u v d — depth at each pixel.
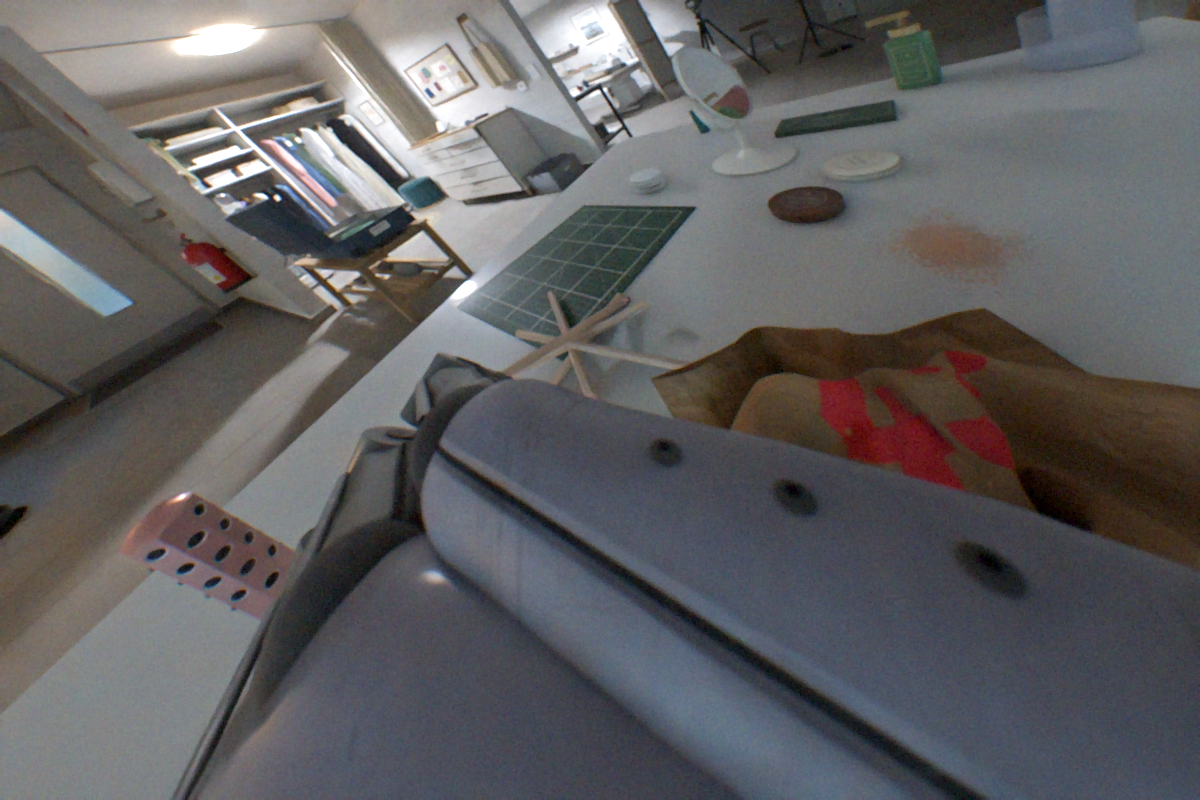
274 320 2.716
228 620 0.244
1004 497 0.133
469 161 3.127
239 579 0.141
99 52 2.322
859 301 0.281
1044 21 2.310
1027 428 0.164
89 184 3.111
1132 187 0.281
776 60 4.380
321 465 0.339
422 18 3.023
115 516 1.369
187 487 1.363
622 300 0.378
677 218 0.503
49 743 0.218
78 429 2.253
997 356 0.209
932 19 3.375
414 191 4.138
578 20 6.757
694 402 0.221
